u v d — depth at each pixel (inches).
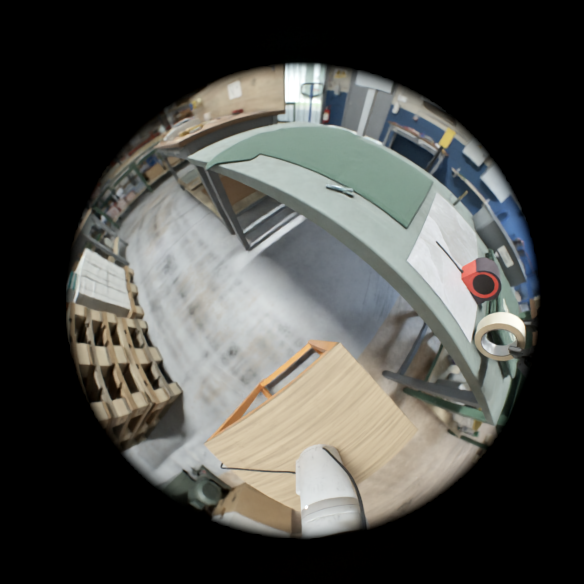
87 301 11.78
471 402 8.02
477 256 8.42
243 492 17.09
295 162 9.53
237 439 8.17
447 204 10.52
